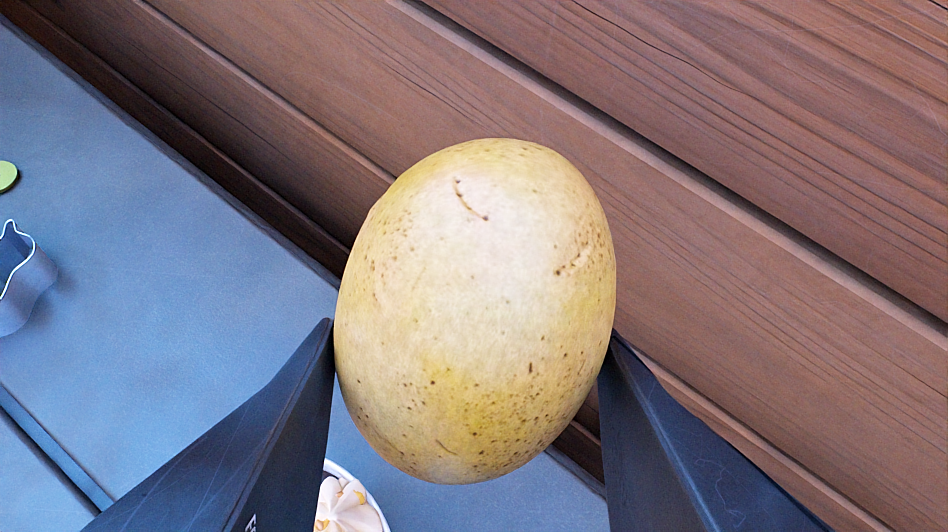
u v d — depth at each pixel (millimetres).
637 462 123
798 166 235
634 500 124
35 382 314
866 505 343
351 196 491
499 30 283
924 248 225
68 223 361
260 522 101
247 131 533
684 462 106
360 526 229
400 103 368
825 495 361
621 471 132
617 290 356
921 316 250
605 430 143
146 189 378
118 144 392
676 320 341
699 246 294
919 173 208
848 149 218
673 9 225
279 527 111
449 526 300
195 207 375
